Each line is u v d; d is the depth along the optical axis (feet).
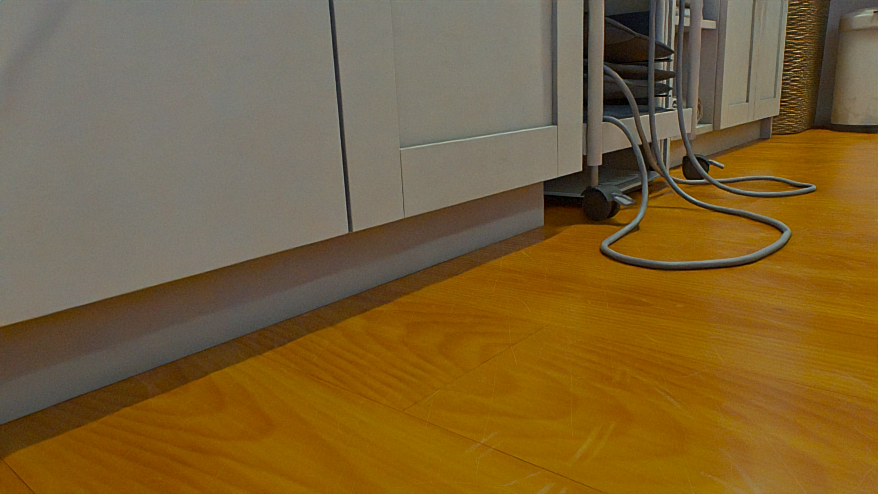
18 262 1.248
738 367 1.530
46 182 1.268
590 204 3.166
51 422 1.435
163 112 1.431
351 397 1.480
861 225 2.830
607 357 1.622
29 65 1.221
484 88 2.371
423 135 2.144
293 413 1.419
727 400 1.378
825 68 7.713
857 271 2.199
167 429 1.378
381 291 2.249
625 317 1.886
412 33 2.044
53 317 1.490
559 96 2.741
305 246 2.034
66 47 1.266
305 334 1.883
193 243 1.526
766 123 6.685
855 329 1.715
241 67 1.566
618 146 3.323
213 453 1.275
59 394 1.521
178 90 1.451
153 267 1.458
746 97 5.752
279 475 1.190
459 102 2.269
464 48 2.253
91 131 1.321
